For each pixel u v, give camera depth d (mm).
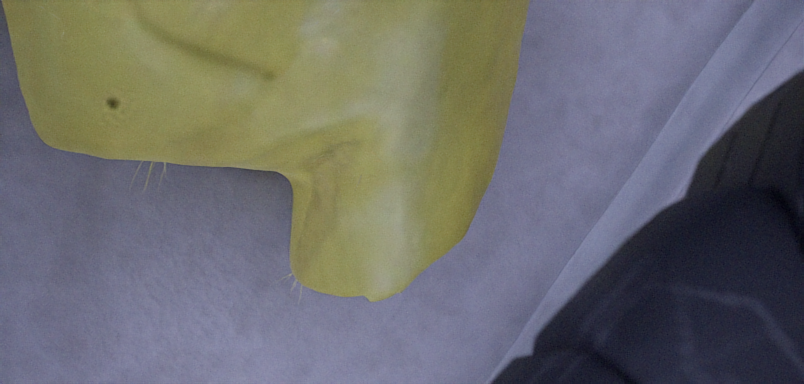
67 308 228
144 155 198
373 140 202
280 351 239
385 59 198
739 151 82
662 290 72
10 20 200
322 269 215
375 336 243
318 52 195
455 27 201
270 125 198
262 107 197
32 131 221
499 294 247
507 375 76
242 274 234
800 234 72
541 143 244
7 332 226
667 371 71
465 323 247
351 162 207
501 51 210
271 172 232
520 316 249
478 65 207
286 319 238
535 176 245
